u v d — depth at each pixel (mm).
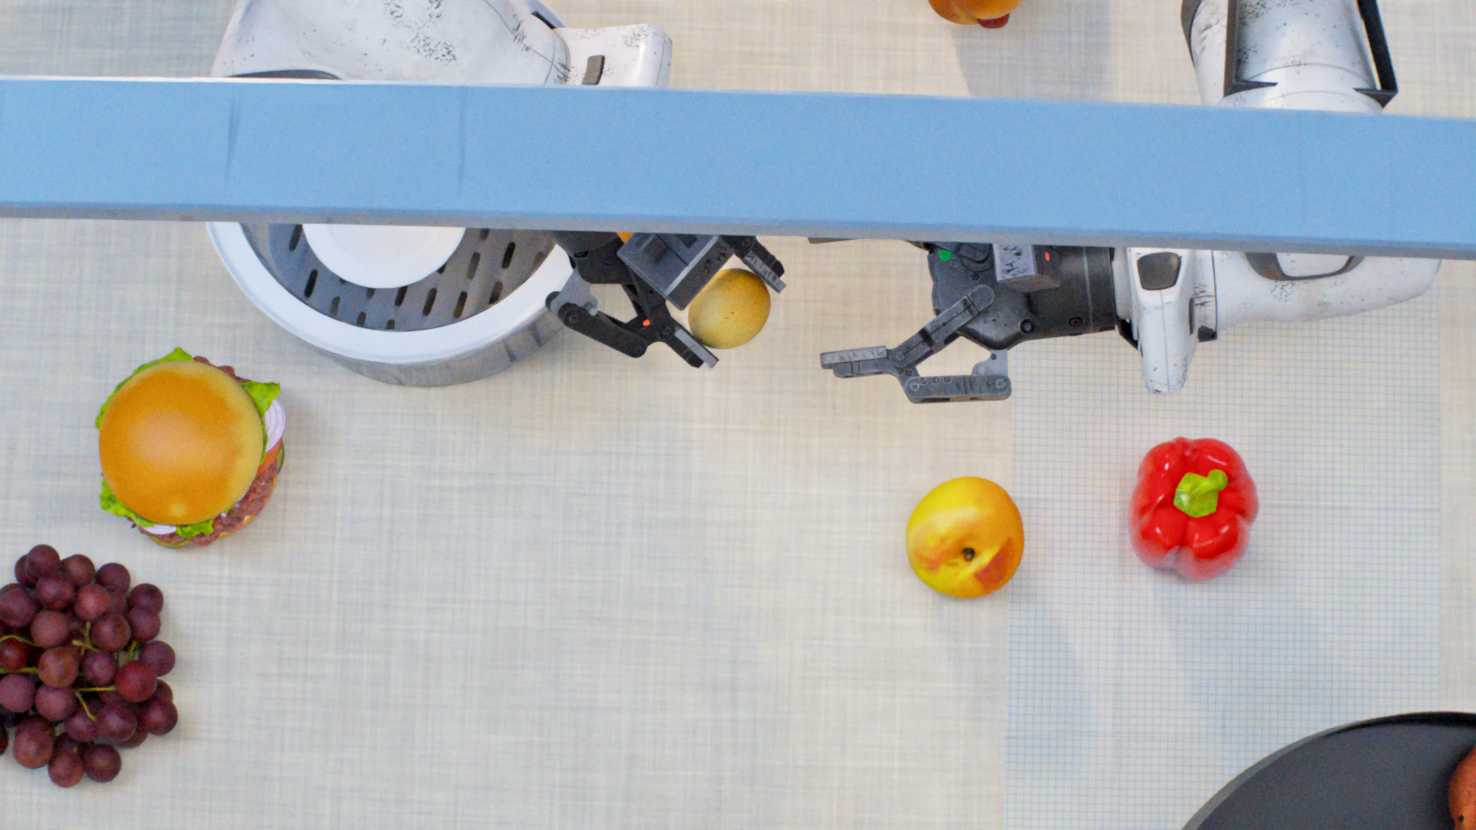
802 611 1715
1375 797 1695
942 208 703
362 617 1716
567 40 1419
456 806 1699
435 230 1582
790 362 1738
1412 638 1710
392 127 707
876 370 1536
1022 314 1526
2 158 707
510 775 1702
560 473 1728
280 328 1743
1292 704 1705
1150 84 1762
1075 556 1719
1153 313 1451
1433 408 1731
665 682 1710
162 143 707
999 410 1732
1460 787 1649
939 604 1715
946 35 1767
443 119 707
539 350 1740
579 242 1458
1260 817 1694
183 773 1703
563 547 1722
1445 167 704
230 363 1740
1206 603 1714
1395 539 1719
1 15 1774
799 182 704
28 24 1773
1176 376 1476
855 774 1701
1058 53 1765
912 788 1699
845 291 1744
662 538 1722
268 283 1582
